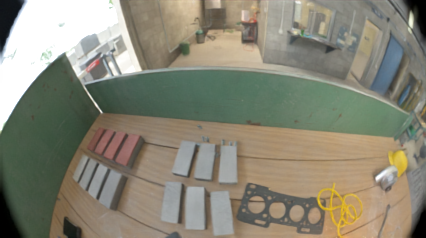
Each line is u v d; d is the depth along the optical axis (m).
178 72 0.586
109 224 0.409
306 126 0.697
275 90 0.569
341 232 0.297
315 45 2.381
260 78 0.540
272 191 0.513
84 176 0.514
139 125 0.835
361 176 0.438
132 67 3.863
